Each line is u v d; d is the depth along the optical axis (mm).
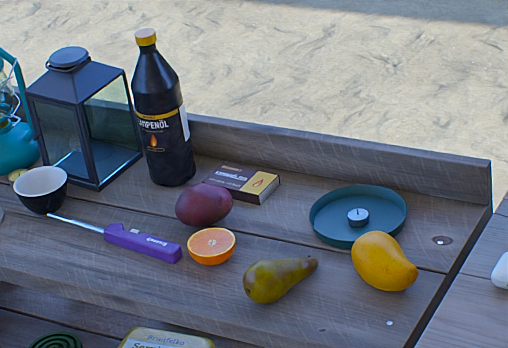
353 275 1748
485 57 3893
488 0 4222
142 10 4544
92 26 4484
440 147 3487
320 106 3777
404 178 1893
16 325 2266
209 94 3934
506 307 1462
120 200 1996
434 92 3749
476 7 4191
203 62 4127
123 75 2012
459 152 3450
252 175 1968
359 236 1819
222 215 1878
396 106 3712
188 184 2008
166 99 1918
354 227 1840
